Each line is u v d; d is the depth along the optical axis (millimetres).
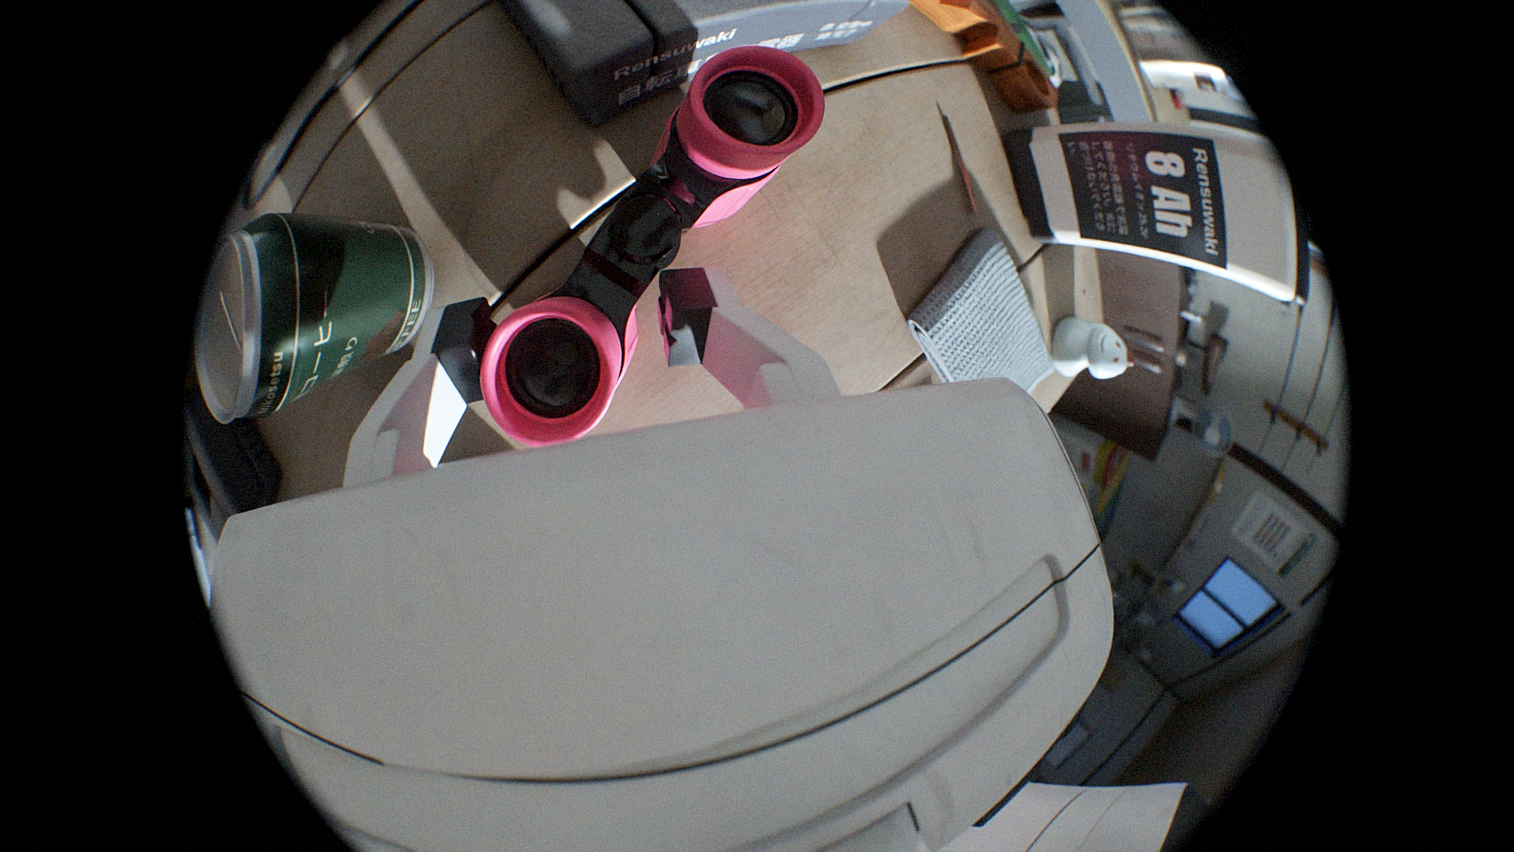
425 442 51
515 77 71
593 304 76
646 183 66
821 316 165
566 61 52
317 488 91
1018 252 192
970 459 54
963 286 170
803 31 80
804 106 58
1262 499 475
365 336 58
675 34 57
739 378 78
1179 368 746
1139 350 797
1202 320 631
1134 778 867
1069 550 51
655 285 135
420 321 91
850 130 129
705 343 79
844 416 52
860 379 187
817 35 87
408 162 67
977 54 110
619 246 67
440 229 89
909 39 108
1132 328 781
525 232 107
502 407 61
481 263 104
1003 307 189
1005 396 67
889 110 129
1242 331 437
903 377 197
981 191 164
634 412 153
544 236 110
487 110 74
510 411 63
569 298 69
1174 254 88
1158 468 1233
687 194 72
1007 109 142
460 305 55
